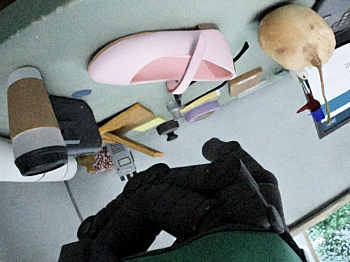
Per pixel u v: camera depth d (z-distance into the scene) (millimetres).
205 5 300
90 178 869
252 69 679
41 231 765
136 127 670
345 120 641
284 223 109
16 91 203
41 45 212
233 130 984
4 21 176
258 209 73
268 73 811
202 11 310
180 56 357
